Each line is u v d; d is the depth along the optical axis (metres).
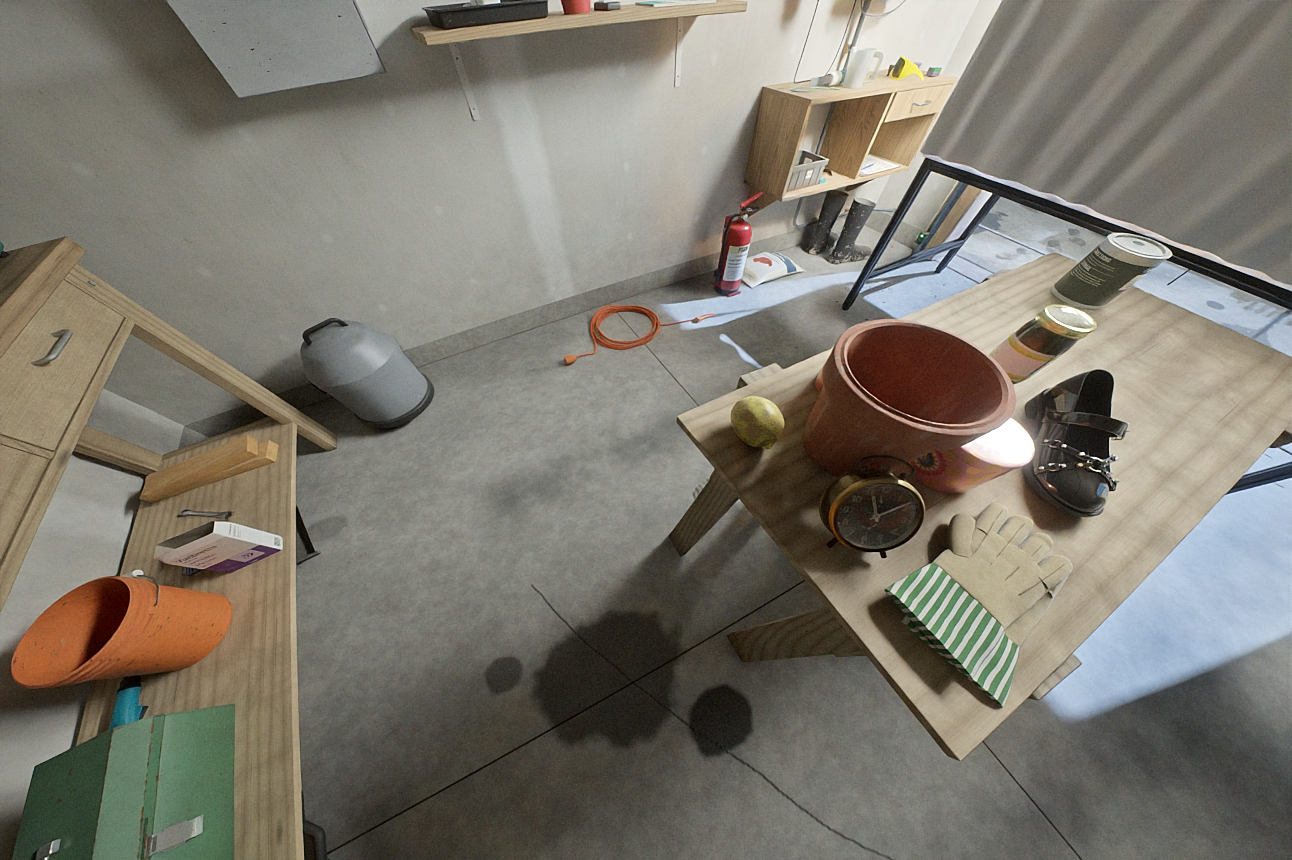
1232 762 0.814
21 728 0.710
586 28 1.036
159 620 0.744
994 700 0.354
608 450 1.413
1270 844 0.730
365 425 1.530
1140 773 0.815
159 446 1.282
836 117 1.606
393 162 1.088
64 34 0.671
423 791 0.854
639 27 1.087
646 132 1.348
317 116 0.936
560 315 1.875
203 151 0.888
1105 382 0.495
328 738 0.918
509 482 1.347
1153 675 0.925
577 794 0.845
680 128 1.390
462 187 1.227
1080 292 0.699
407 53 0.919
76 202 0.849
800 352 1.693
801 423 0.565
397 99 0.981
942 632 0.371
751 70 1.327
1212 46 0.691
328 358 1.157
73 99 0.735
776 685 0.959
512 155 1.218
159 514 1.077
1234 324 1.739
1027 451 0.417
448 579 1.150
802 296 1.946
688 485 1.315
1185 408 0.558
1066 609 0.400
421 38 0.815
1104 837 0.757
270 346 1.341
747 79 1.348
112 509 1.056
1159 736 0.852
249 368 1.366
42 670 0.668
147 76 0.759
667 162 1.478
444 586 1.138
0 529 0.493
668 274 1.982
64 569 0.893
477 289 1.554
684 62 1.215
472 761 0.886
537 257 1.563
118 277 0.993
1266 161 0.699
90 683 0.841
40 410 0.599
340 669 1.010
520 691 0.971
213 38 0.704
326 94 0.911
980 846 0.763
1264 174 0.706
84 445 1.004
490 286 1.571
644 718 0.929
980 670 0.365
